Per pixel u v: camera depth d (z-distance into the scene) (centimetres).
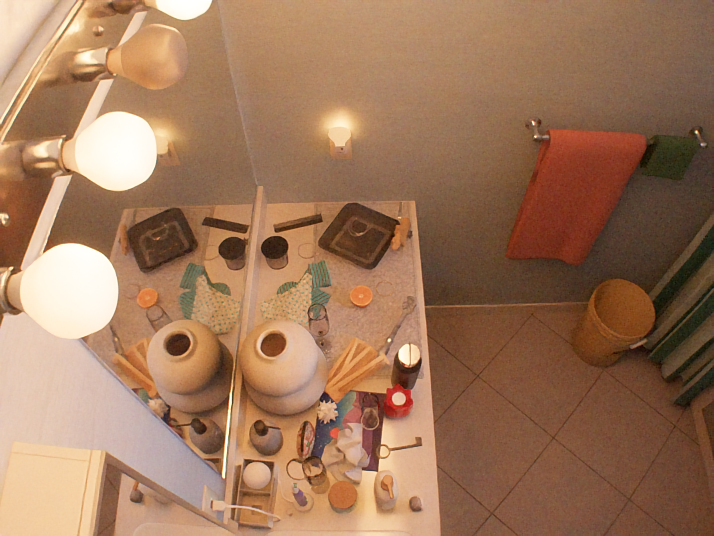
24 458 47.0
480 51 143.1
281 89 154.8
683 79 145.9
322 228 190.4
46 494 45.1
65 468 46.6
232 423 142.1
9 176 44.3
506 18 133.8
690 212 199.8
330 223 191.5
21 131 45.8
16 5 47.3
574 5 128.9
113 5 63.5
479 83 152.5
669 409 233.9
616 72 146.2
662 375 234.5
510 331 261.2
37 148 45.7
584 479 218.7
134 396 80.6
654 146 164.0
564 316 264.7
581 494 215.1
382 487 126.9
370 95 157.0
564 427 232.7
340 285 177.1
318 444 148.1
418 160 179.7
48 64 49.7
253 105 159.7
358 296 170.9
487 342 258.3
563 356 252.5
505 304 260.3
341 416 152.6
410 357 132.6
